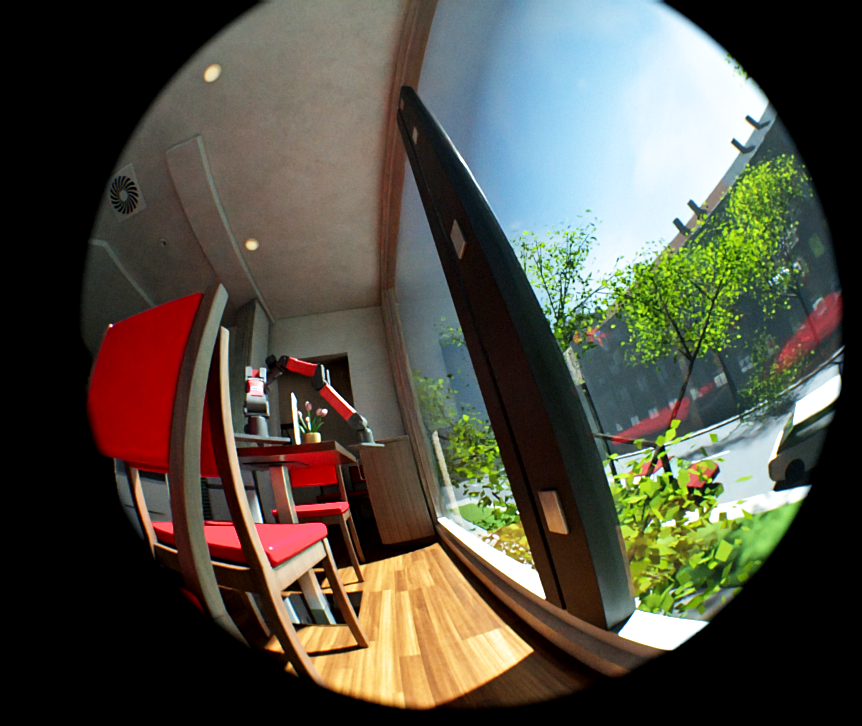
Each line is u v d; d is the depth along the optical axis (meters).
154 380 0.199
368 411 2.897
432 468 2.334
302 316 3.256
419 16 0.847
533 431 0.479
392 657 0.348
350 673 0.235
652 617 0.198
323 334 3.211
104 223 0.751
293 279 2.682
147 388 0.189
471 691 0.191
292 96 1.150
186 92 0.613
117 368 0.182
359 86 1.284
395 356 2.805
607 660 0.160
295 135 1.424
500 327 0.560
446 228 0.796
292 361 1.224
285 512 0.824
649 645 0.127
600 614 0.257
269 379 1.177
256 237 2.037
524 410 0.505
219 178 1.380
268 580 0.250
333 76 1.146
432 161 0.845
